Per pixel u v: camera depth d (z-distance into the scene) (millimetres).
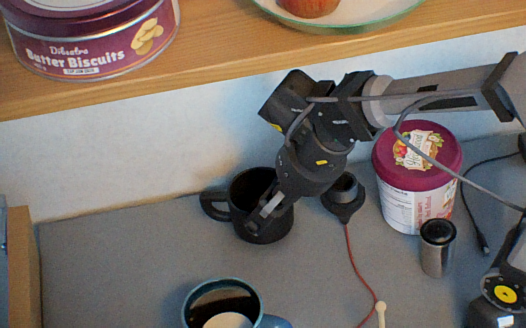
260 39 1185
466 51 1490
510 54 1091
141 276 1443
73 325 1394
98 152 1480
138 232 1497
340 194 1402
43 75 1160
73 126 1440
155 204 1531
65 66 1140
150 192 1549
